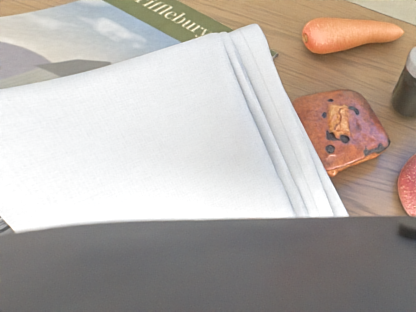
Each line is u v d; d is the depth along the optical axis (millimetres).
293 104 335
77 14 366
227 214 178
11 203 147
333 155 306
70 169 154
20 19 347
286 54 416
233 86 185
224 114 181
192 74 180
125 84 168
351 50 452
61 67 324
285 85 384
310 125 320
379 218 64
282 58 410
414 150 374
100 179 158
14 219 148
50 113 155
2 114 151
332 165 304
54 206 150
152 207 166
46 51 331
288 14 464
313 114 328
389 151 364
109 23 369
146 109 170
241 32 198
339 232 54
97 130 161
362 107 351
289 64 406
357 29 427
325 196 217
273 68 203
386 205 324
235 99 184
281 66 401
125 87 167
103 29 362
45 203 149
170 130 173
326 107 337
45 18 354
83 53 338
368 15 512
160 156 170
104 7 381
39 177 150
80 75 164
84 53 339
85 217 153
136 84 170
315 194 213
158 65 175
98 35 356
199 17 410
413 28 521
